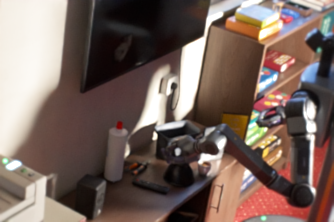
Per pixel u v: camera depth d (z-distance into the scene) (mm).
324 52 3249
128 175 3547
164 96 3830
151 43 3356
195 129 3770
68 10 2881
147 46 3335
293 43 4605
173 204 3382
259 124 3912
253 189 4505
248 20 3893
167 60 3718
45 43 2833
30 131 2953
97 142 3427
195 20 3639
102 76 3108
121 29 3102
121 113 3519
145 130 3786
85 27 3021
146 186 3460
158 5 3287
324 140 3296
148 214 3284
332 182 3341
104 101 3352
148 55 3372
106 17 2975
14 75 2742
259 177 3121
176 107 3993
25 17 2675
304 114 3100
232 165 3802
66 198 3301
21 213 2257
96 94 3274
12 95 2774
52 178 3211
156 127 3715
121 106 3496
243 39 3887
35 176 2318
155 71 3654
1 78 2683
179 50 3789
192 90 4085
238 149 3084
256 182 4557
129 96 3526
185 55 3865
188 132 3808
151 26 3302
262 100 4531
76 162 3333
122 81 3423
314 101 3176
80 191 3151
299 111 3107
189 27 3611
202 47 4001
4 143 2835
